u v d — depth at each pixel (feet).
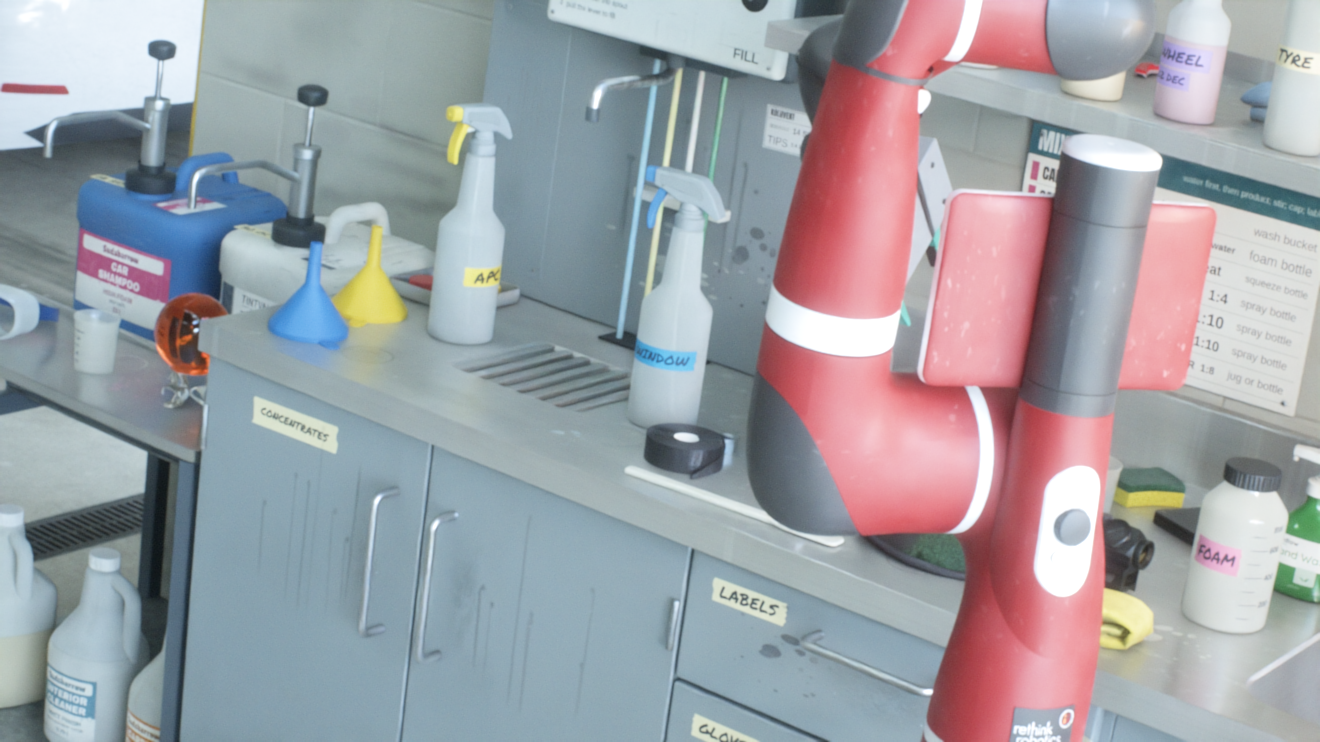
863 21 6.575
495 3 11.646
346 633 10.636
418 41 12.748
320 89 11.939
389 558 10.423
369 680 10.599
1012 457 7.059
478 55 12.533
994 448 7.098
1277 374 10.289
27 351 12.172
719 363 11.212
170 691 11.489
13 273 21.298
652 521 9.533
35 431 17.799
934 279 6.894
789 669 9.324
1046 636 7.062
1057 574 7.026
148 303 12.638
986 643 7.119
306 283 10.795
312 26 13.157
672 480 9.648
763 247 10.983
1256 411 10.394
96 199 12.728
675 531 9.477
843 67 6.646
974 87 9.364
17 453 17.342
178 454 11.190
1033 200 6.895
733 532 9.319
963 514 7.143
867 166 6.648
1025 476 7.015
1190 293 7.155
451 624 10.276
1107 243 6.800
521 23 11.571
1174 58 8.997
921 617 8.898
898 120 6.617
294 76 13.284
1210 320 10.431
